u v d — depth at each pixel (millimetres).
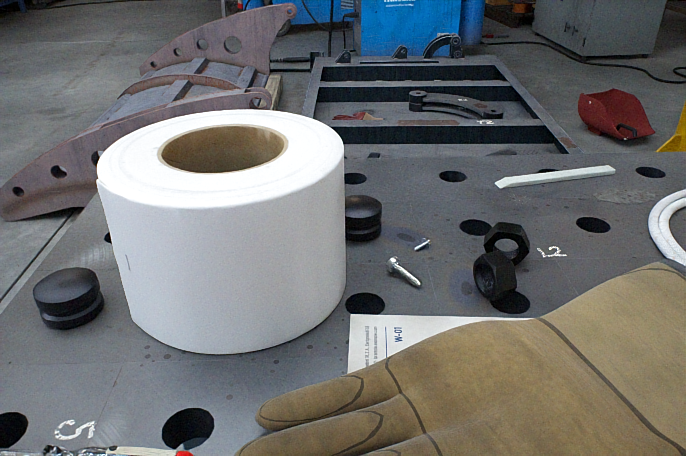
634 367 302
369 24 3990
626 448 245
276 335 339
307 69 4061
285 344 346
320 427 265
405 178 549
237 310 321
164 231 296
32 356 340
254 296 319
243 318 325
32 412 302
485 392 278
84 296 357
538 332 317
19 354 341
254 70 3761
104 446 283
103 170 324
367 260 425
